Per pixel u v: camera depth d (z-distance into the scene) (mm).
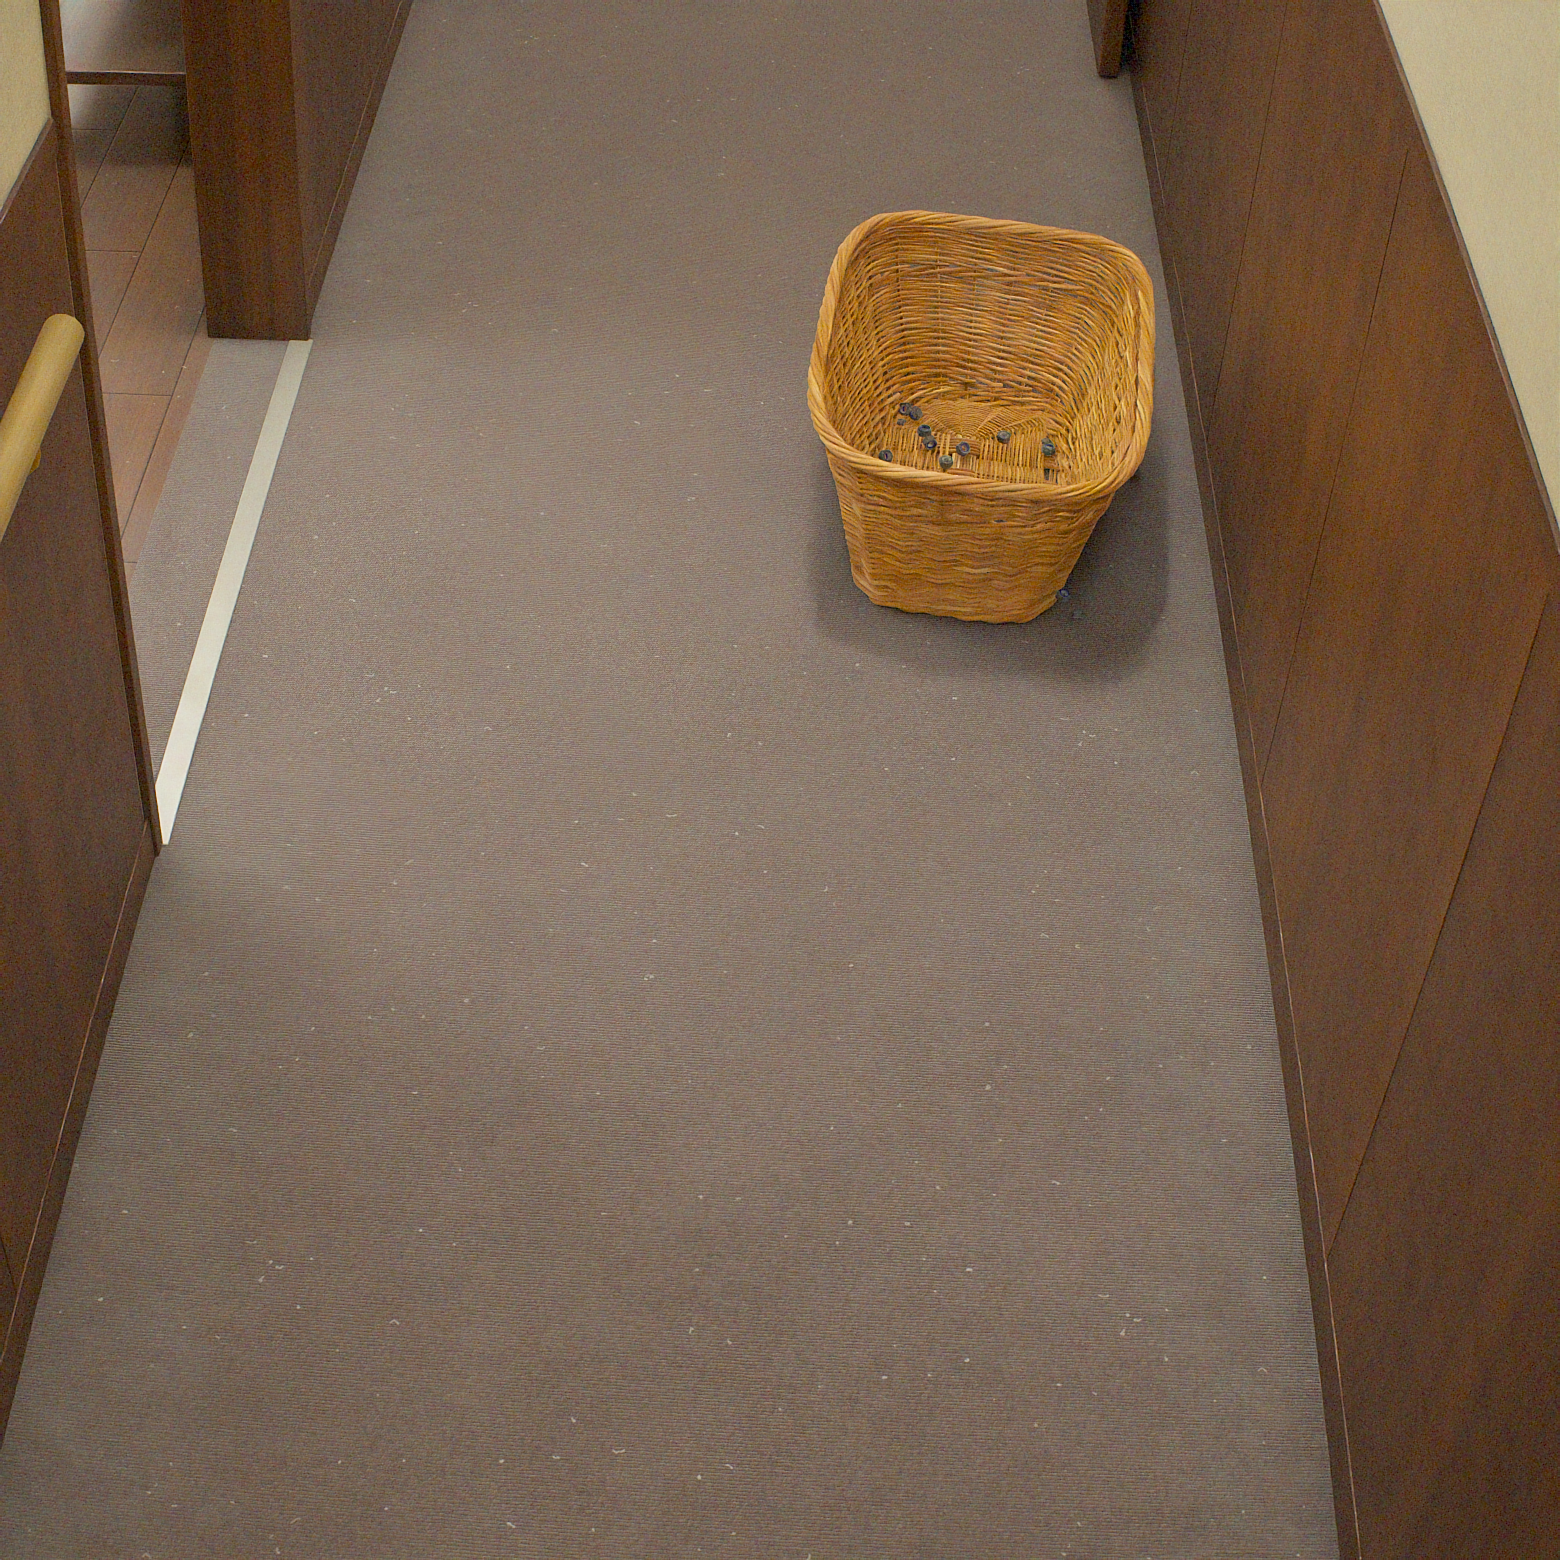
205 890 2718
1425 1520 1951
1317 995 2482
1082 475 3209
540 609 3075
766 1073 2578
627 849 2794
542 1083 2554
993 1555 2193
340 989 2629
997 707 2989
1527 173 1912
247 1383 2281
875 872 2787
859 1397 2307
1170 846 2838
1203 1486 2251
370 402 3363
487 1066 2566
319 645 3010
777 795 2866
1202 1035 2640
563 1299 2369
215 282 3394
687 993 2649
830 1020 2632
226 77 3181
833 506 3247
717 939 2705
